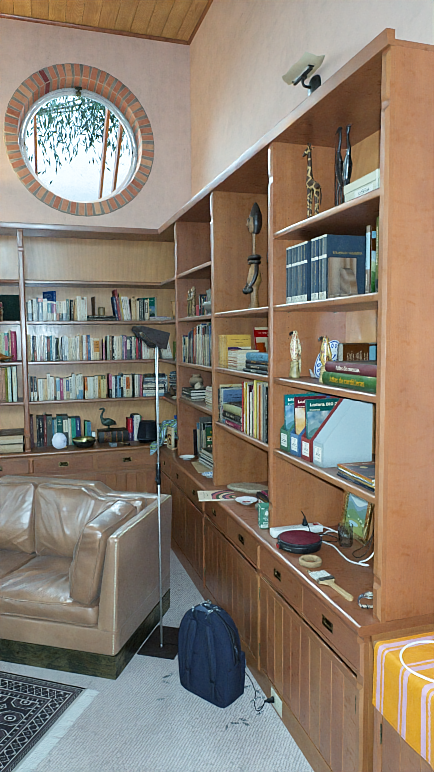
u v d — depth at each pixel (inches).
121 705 105.00
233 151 166.32
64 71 194.48
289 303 102.94
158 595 134.45
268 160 102.67
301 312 105.92
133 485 195.82
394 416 72.24
